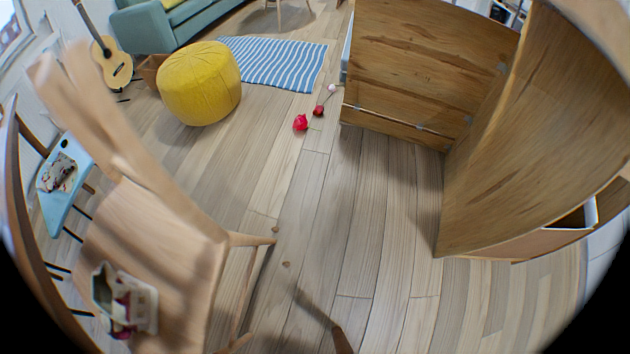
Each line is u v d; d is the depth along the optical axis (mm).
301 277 533
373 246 607
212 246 265
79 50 64
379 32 661
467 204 506
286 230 662
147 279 188
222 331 343
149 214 285
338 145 939
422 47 623
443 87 682
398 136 944
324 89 1221
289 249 609
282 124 1031
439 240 567
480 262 467
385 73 764
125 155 113
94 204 579
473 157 587
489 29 459
